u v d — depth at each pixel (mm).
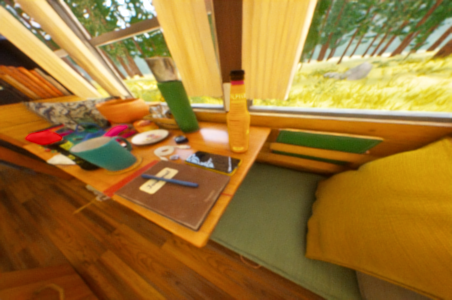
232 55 326
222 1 255
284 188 500
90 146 287
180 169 280
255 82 349
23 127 686
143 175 260
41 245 767
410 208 184
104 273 634
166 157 351
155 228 800
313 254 299
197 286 571
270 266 320
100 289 587
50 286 463
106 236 782
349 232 241
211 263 635
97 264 667
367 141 321
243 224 400
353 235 233
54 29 433
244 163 304
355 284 280
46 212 961
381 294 231
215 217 199
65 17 448
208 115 543
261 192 494
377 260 185
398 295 213
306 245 326
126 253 699
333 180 376
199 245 169
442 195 173
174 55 354
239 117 241
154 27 376
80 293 515
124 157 296
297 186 504
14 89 653
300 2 206
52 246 757
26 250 750
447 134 294
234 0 248
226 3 255
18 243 787
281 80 305
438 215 160
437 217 159
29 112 686
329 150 391
